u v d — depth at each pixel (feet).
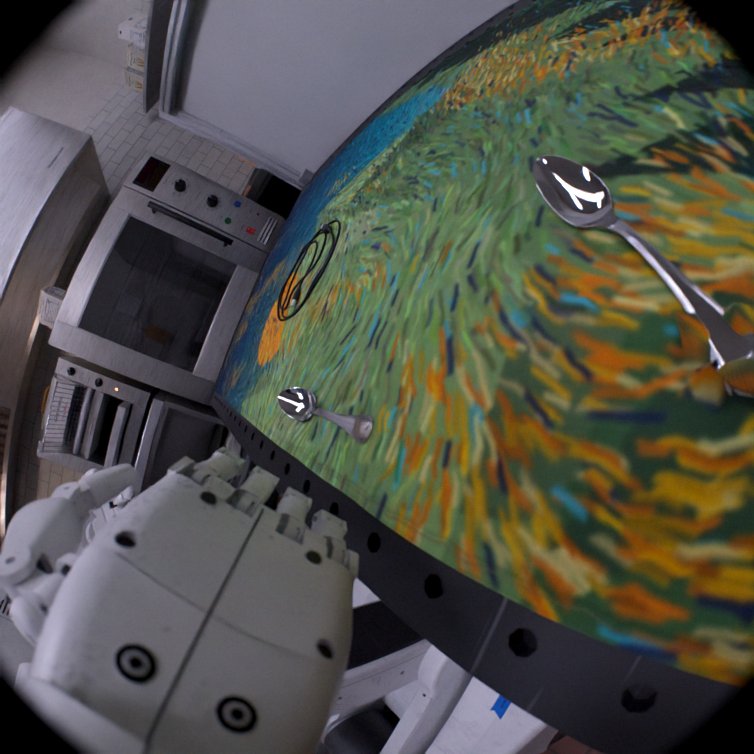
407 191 1.004
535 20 0.741
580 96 0.488
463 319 0.592
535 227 0.514
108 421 4.301
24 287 3.060
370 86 1.946
